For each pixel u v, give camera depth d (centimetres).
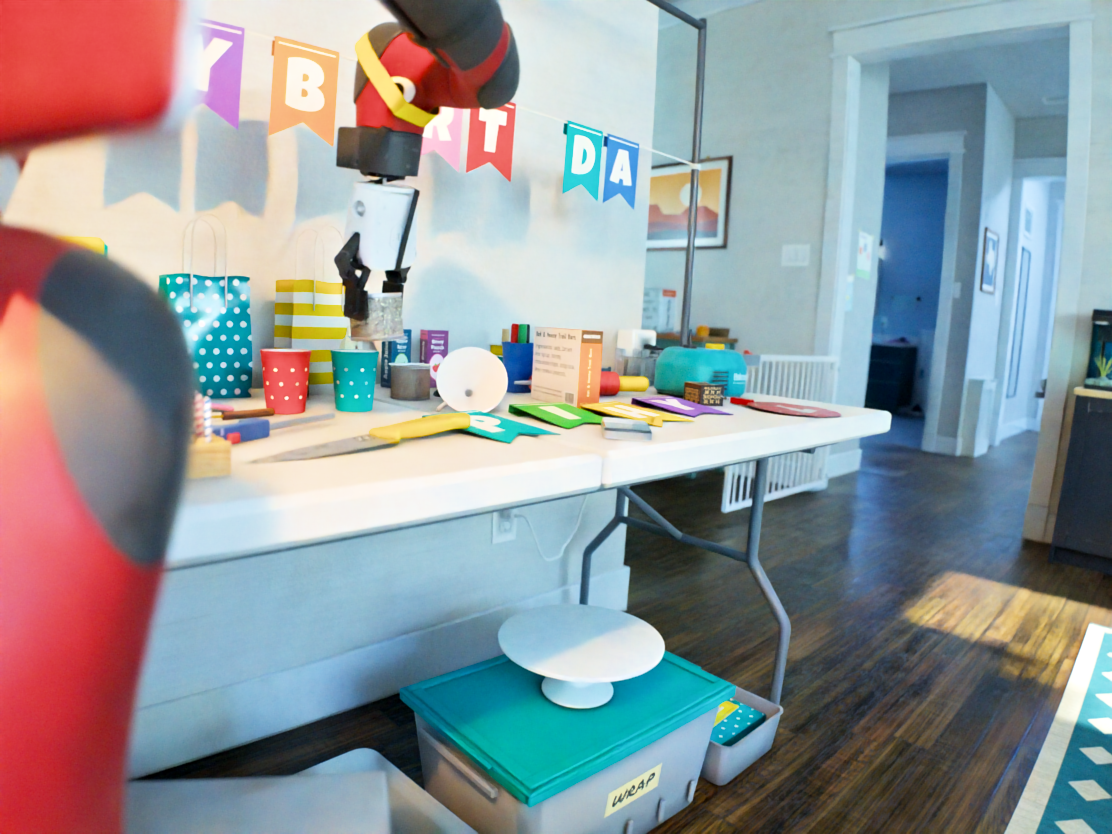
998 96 508.3
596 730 105.6
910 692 165.5
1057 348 288.8
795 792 127.2
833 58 353.9
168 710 122.7
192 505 50.2
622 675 103.0
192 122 112.1
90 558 21.5
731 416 118.6
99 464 22.2
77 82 17.5
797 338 388.6
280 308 119.6
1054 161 532.4
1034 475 299.9
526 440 85.2
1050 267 698.7
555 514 188.5
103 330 23.9
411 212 84.9
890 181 823.9
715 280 425.9
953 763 134.9
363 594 150.8
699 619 208.6
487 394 110.2
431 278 150.5
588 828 102.4
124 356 24.1
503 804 96.4
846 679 172.5
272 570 135.4
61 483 21.1
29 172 96.6
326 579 144.1
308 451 69.8
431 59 72.6
